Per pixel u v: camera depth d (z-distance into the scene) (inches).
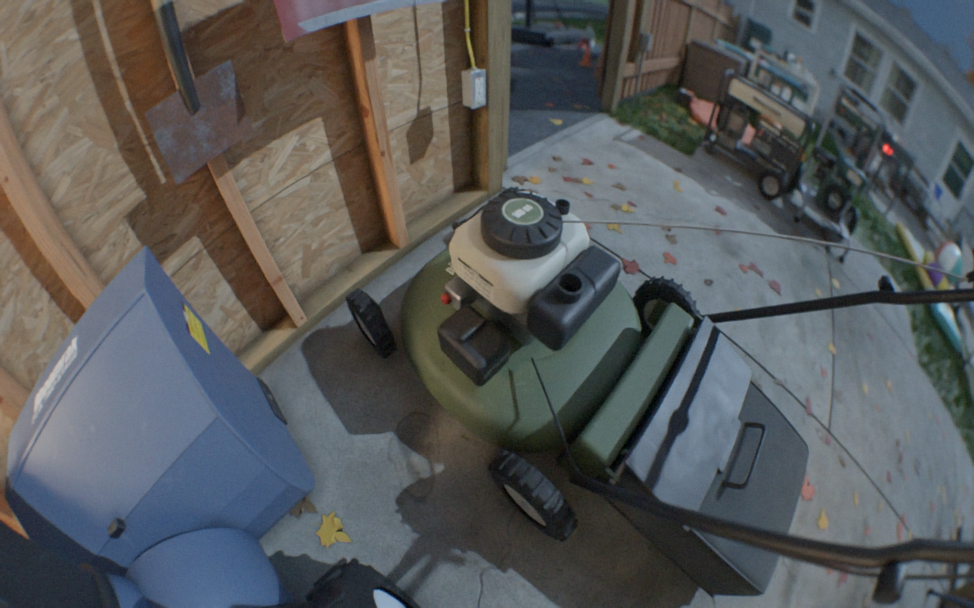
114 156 13.09
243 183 24.69
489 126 40.84
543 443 24.96
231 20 15.01
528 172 54.66
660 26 68.74
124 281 13.70
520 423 24.60
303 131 26.63
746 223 48.93
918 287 40.99
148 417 12.93
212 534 14.48
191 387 14.70
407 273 41.43
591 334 28.33
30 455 6.25
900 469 18.58
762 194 55.37
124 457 11.61
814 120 149.52
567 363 26.82
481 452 28.98
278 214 29.51
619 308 30.08
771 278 40.87
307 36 20.92
